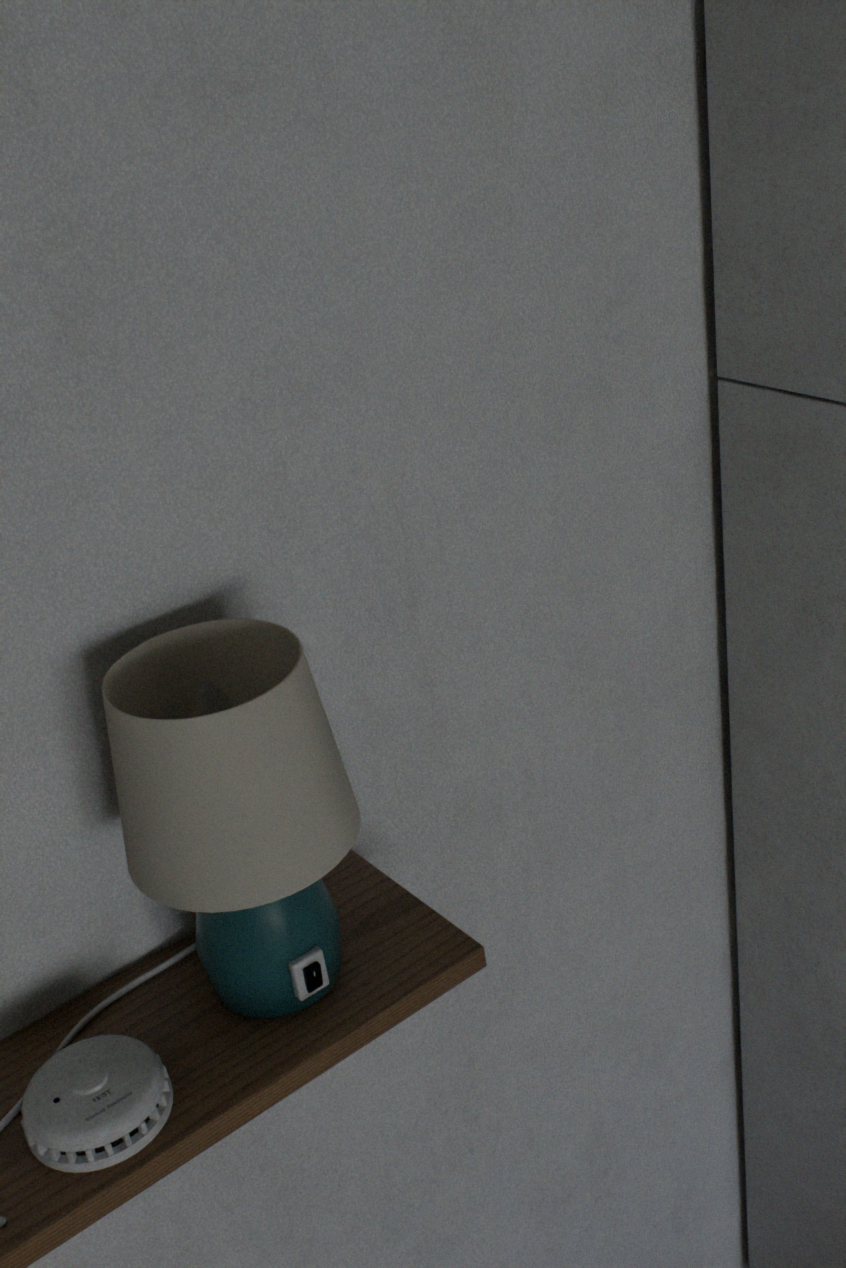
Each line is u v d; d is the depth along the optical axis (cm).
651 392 131.0
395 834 128.4
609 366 126.5
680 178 124.6
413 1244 149.7
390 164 105.5
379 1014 105.1
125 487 100.3
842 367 121.0
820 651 136.9
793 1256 186.1
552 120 113.7
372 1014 105.1
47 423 95.1
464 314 114.4
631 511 134.5
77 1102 96.4
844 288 117.6
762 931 162.9
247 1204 131.7
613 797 146.8
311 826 96.4
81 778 105.6
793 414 127.6
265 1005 104.8
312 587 113.5
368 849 126.9
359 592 116.7
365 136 103.4
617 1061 163.0
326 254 104.5
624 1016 160.9
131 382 98.0
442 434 116.9
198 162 95.9
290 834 95.3
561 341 121.9
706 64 119.9
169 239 96.4
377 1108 139.0
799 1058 167.0
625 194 121.2
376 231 106.6
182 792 92.5
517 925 143.6
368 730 122.3
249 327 102.4
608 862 149.8
